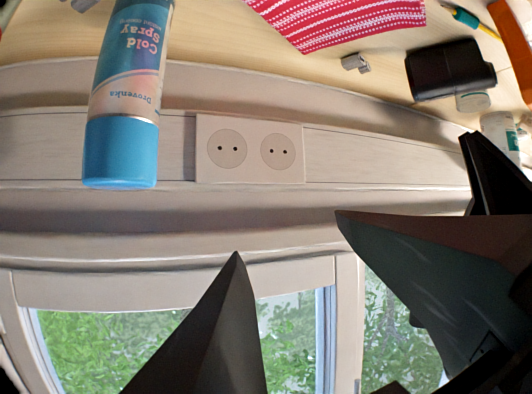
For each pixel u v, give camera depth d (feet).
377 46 1.043
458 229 0.184
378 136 1.421
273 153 1.116
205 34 0.939
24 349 0.771
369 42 1.017
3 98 0.732
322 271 1.580
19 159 0.690
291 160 1.149
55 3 0.534
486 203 0.443
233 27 0.912
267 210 1.246
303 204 1.330
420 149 1.587
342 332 1.604
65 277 0.986
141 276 1.155
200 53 1.073
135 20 0.592
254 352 0.245
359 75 1.327
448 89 0.945
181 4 0.745
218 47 1.041
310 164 1.208
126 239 0.834
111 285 1.084
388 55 1.110
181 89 1.124
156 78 0.654
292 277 1.491
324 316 1.692
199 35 0.941
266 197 1.250
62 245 0.728
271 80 1.325
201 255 0.942
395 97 1.600
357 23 0.841
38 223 0.808
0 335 0.722
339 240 1.204
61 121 0.777
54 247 0.713
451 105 1.666
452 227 0.191
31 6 0.467
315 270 1.560
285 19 0.828
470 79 0.862
